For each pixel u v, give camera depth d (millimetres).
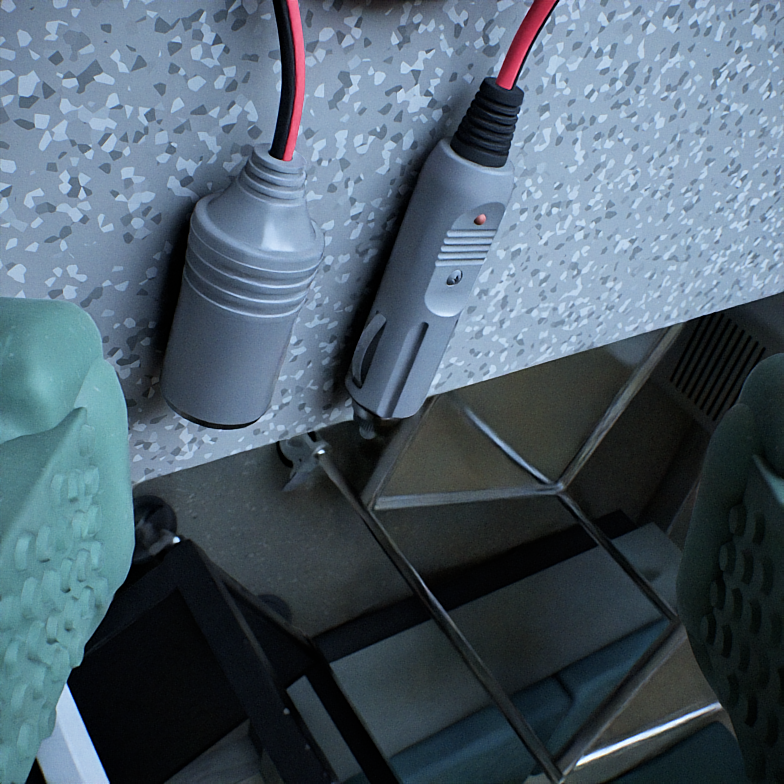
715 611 95
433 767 2104
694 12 229
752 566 85
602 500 2782
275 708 1396
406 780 2070
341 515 2074
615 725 1355
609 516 2861
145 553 1605
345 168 202
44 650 78
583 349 303
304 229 179
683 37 233
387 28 185
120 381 207
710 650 95
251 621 1763
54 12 150
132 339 201
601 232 267
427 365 226
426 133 208
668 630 1207
